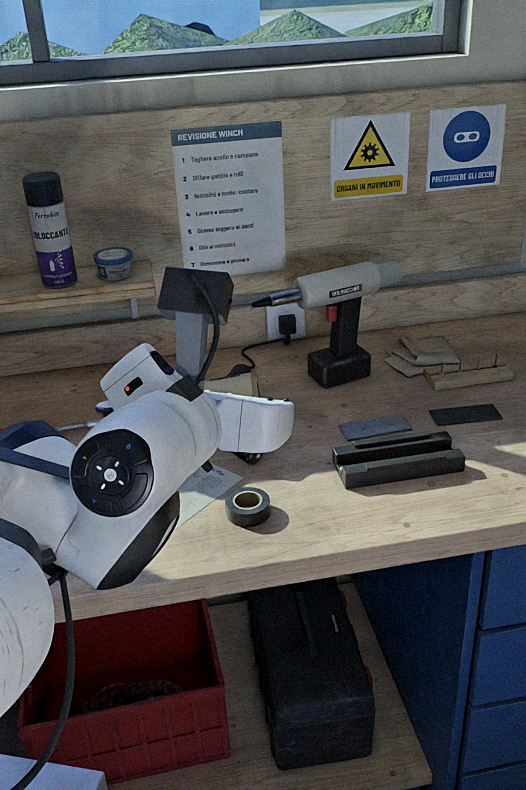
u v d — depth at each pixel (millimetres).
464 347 1654
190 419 719
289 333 1669
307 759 1618
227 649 1914
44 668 1810
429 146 1561
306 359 1638
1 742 1717
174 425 674
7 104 1402
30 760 964
